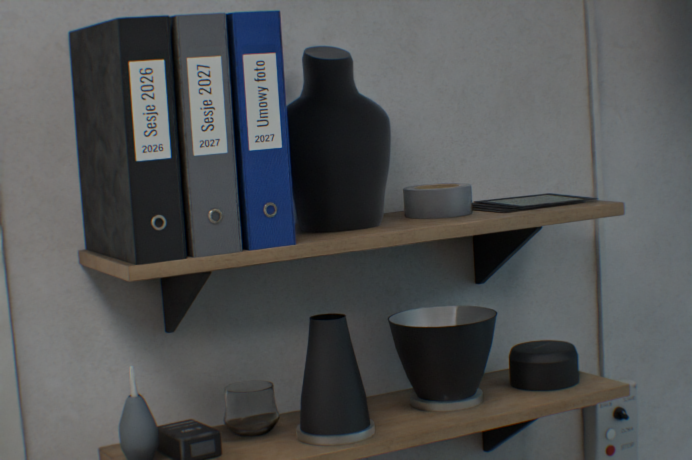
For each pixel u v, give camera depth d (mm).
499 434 2273
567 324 2406
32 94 1877
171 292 1958
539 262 2362
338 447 1895
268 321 2099
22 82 1868
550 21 2335
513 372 2185
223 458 1871
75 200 1923
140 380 1996
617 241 2452
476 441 2323
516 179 2322
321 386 1915
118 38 1673
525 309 2354
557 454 2420
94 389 1960
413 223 1997
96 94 1789
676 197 2520
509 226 2002
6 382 1876
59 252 1917
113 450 1942
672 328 2542
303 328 2132
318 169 1933
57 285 1919
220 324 2057
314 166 1932
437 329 2019
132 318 1983
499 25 2279
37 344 1909
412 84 2199
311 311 2137
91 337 1952
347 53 1983
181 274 1740
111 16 1928
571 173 2383
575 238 2400
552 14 2336
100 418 1968
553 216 2043
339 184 1938
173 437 1862
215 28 1737
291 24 2079
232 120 1760
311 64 1951
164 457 1891
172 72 1711
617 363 2476
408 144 2204
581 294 2417
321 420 1914
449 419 2013
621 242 2457
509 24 2290
